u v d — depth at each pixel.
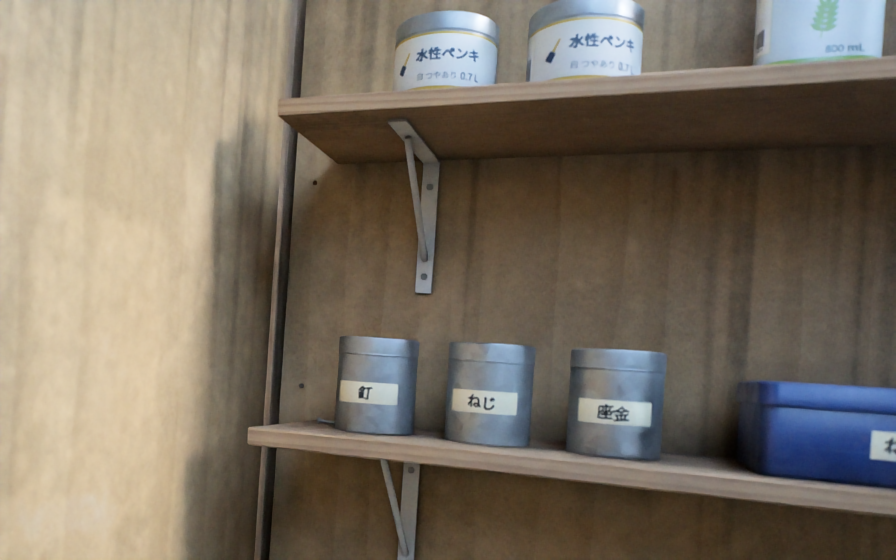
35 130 0.609
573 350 0.794
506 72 0.952
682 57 0.880
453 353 0.828
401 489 0.986
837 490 0.627
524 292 0.937
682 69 0.880
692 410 0.866
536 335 0.930
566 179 0.923
